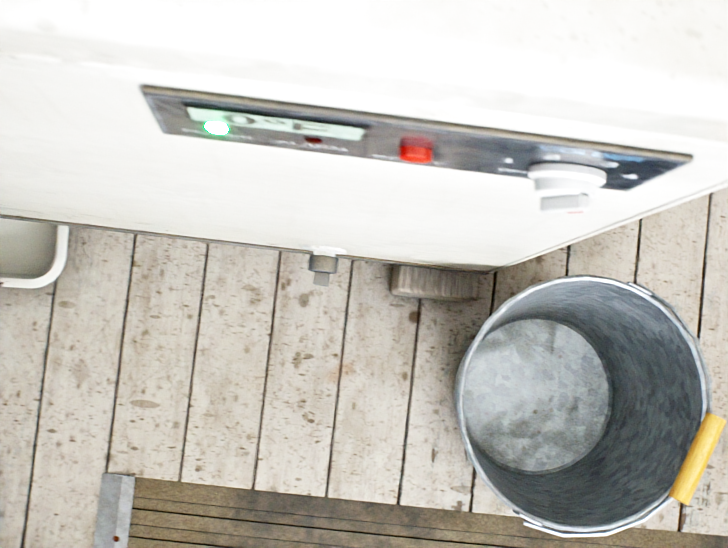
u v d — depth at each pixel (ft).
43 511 4.264
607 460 4.188
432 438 4.392
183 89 1.655
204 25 1.327
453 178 2.169
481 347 4.382
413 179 2.233
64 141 2.237
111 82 1.664
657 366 3.985
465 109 1.571
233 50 1.351
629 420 4.214
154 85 1.653
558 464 4.373
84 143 2.235
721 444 4.473
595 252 4.489
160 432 4.317
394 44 1.341
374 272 4.420
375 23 1.336
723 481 4.464
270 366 4.366
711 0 1.369
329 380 4.379
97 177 2.709
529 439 4.371
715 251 4.526
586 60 1.354
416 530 4.355
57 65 1.561
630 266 4.495
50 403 4.294
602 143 1.695
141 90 1.653
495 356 4.384
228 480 4.323
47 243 4.321
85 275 4.337
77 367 4.311
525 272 4.462
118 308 4.338
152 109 1.763
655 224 4.514
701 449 3.645
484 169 1.962
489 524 4.377
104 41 1.355
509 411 4.373
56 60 1.538
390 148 1.868
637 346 4.070
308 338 4.384
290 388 4.366
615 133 1.598
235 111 1.693
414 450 4.384
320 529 4.323
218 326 4.361
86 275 4.338
